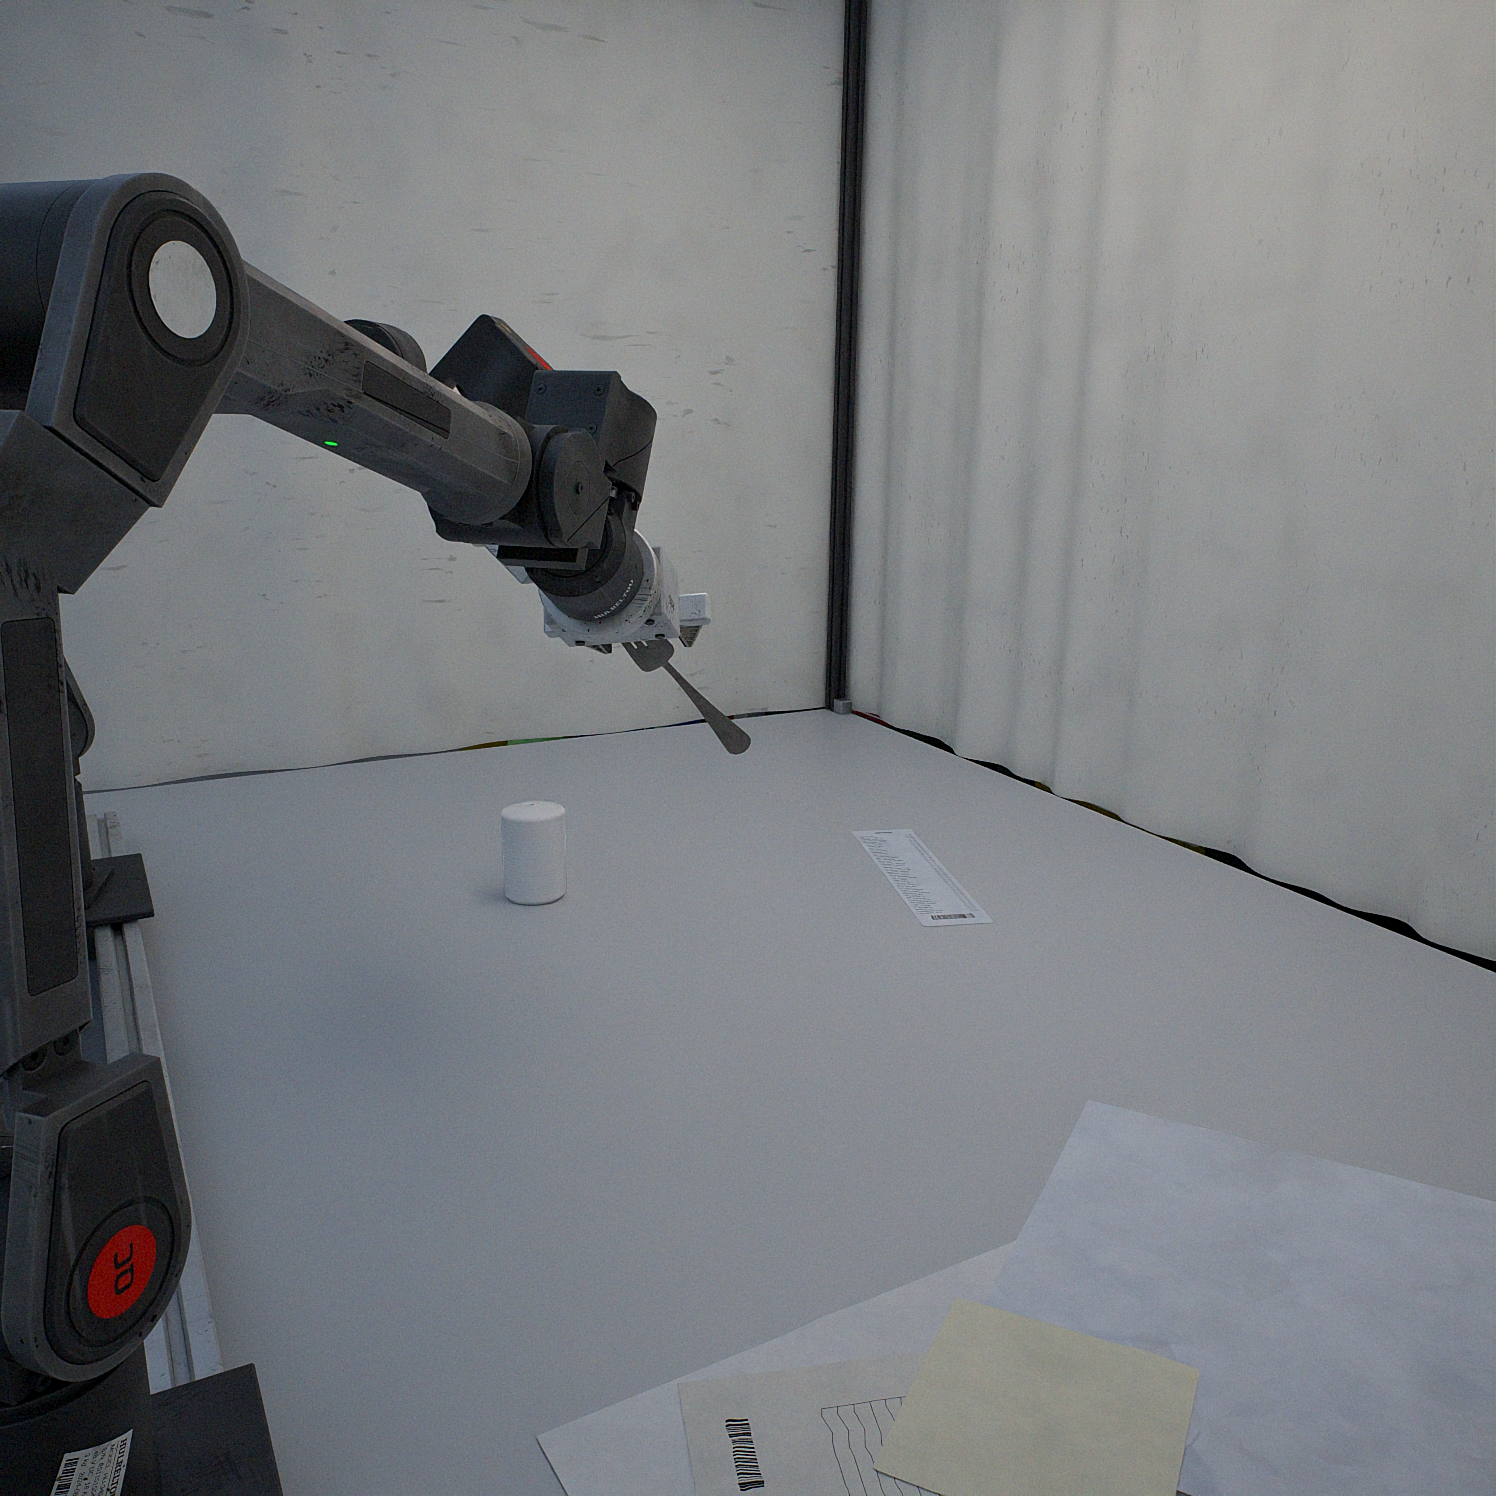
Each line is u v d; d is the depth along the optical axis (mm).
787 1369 564
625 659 1609
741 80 1515
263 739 1437
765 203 1569
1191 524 1188
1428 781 1028
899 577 1621
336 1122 754
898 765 1494
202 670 1394
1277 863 1148
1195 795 1233
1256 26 1074
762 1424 535
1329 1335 591
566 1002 905
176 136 1265
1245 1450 523
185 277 369
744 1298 611
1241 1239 658
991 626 1474
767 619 1708
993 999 917
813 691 1756
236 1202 679
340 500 1414
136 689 1359
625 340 1518
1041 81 1310
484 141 1396
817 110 1569
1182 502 1194
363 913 1054
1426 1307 610
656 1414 540
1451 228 948
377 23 1325
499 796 1362
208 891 1096
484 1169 710
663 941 1007
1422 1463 519
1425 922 1029
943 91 1450
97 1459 396
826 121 1576
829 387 1660
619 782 1416
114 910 961
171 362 367
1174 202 1170
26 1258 355
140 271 354
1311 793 1115
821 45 1552
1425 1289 622
